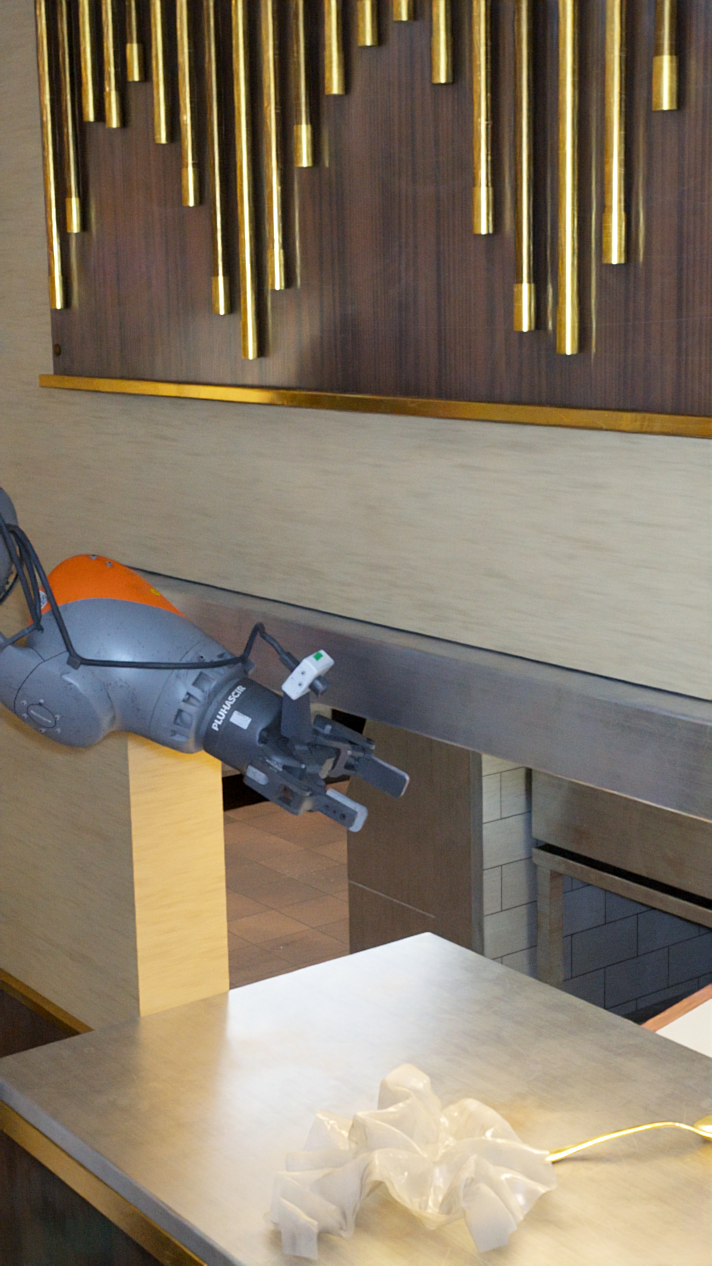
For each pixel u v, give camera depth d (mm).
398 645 1497
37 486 2085
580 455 1346
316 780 1478
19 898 2278
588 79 1264
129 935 2045
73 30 1843
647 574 1305
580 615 1369
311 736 1534
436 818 3731
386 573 1561
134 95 1762
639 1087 1837
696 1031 2274
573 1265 1509
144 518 1892
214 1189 1648
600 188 1268
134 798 2003
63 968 2199
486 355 1390
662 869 3409
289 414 1649
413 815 4118
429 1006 2052
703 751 1229
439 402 1415
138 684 1520
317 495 1630
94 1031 2003
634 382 1266
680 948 4082
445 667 1447
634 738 1281
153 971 2051
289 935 5008
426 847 4094
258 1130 1761
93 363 1901
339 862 5627
